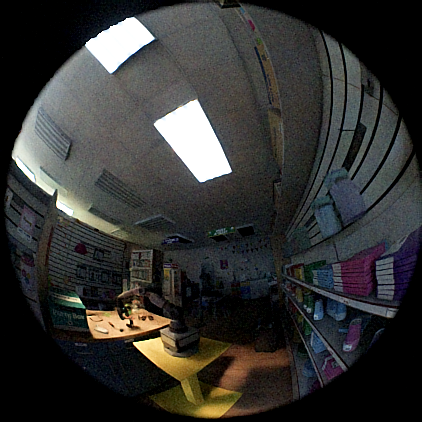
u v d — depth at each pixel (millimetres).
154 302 590
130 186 2000
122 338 321
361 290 126
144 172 1771
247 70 627
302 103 368
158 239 5082
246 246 5902
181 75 660
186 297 4563
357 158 271
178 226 3850
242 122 1215
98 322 341
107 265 2020
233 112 1099
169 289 1417
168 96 851
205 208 2969
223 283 5449
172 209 2891
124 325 493
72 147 856
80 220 3025
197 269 6311
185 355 332
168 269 1562
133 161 1532
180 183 2122
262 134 1355
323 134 475
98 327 270
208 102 981
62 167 1013
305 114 423
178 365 235
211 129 1230
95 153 1173
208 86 810
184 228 4033
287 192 1121
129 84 577
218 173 1890
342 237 528
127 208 2660
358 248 343
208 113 1102
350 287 195
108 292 1718
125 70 400
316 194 861
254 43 300
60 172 1065
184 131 1217
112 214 2852
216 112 1097
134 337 404
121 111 828
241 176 2082
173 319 518
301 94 322
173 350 350
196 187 2262
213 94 898
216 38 285
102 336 216
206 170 1815
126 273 4570
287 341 718
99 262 1839
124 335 354
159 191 2250
